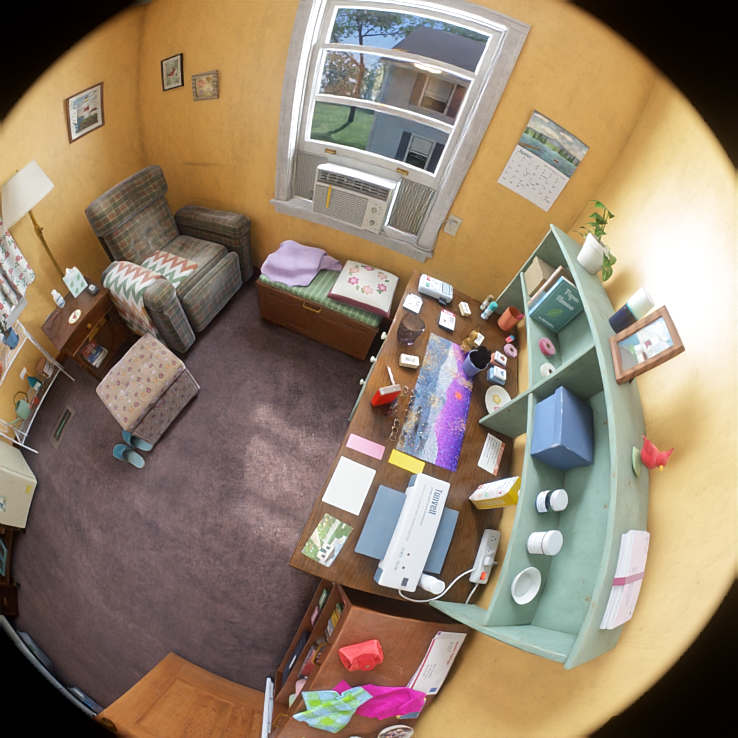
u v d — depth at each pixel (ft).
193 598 3.055
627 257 1.665
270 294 4.950
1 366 1.963
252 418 4.941
